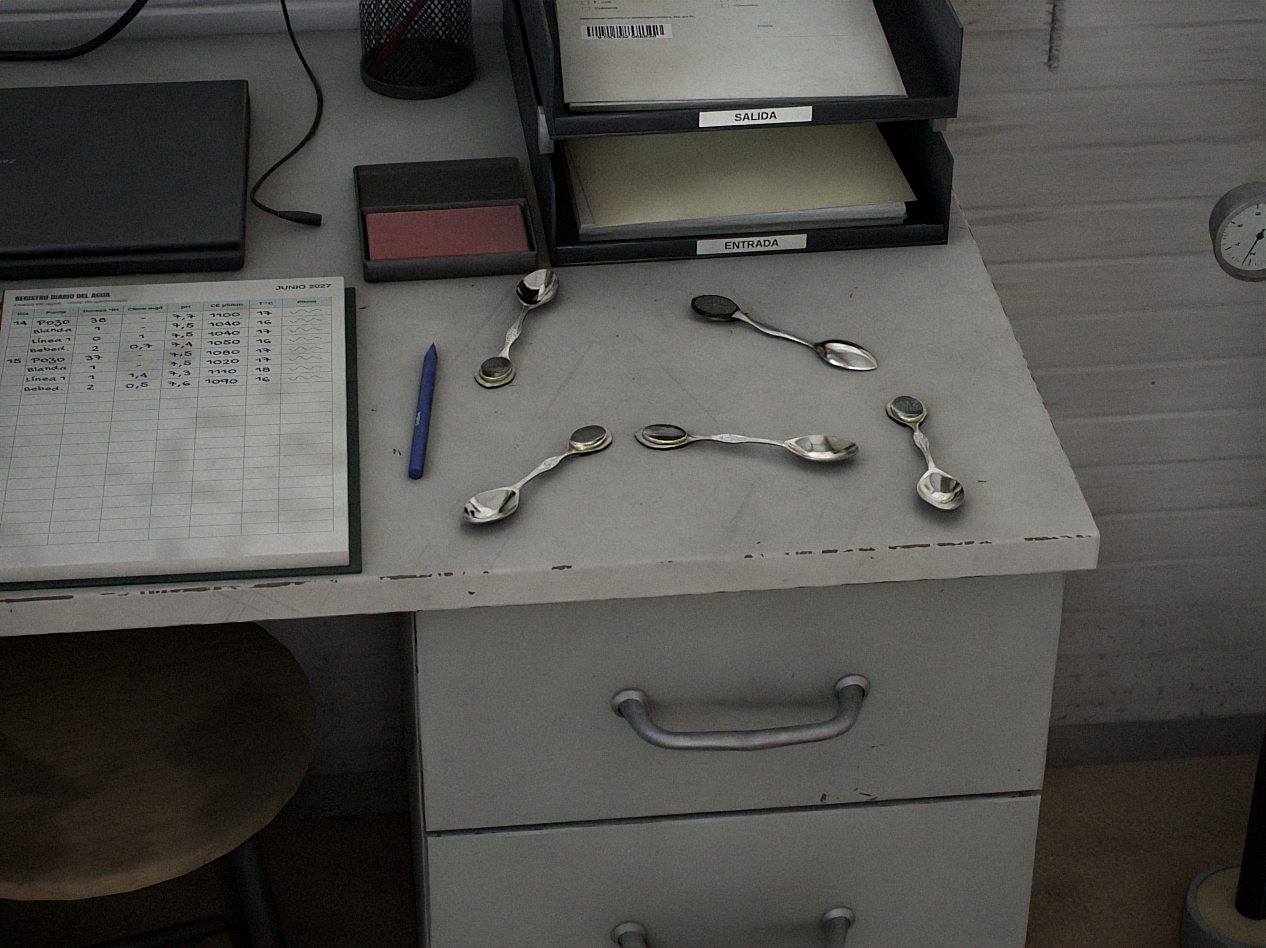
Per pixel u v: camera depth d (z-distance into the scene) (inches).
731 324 69.44
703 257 72.04
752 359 68.10
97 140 75.17
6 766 73.35
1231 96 87.67
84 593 60.26
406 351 68.35
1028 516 62.73
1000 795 67.45
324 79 80.42
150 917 95.15
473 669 63.59
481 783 65.42
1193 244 90.45
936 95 71.54
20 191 72.83
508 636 63.20
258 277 71.24
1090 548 62.34
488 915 67.66
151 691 75.93
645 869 67.39
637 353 68.31
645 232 72.60
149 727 74.68
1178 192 89.35
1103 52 86.37
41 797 72.35
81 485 62.68
